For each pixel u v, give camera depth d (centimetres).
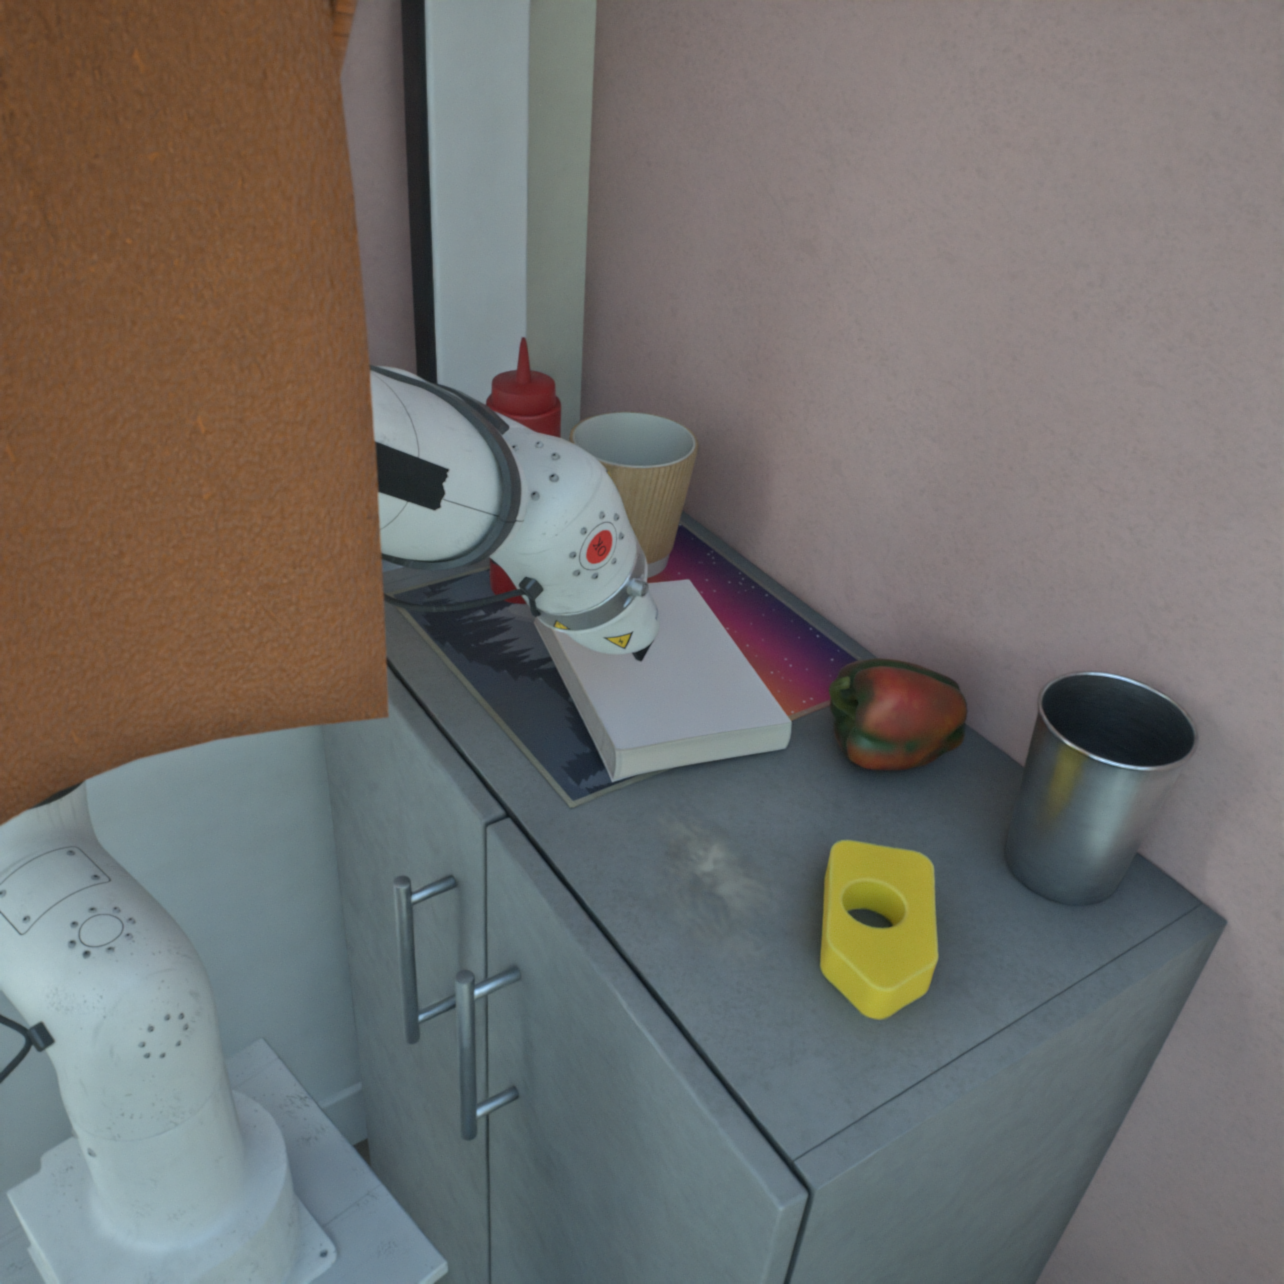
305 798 119.3
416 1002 88.5
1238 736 69.4
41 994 55.2
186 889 116.9
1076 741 75.1
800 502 96.2
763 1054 63.2
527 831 75.4
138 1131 59.0
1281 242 59.2
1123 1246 89.6
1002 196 72.3
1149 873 76.3
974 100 71.9
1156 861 77.0
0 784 19.0
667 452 100.3
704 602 93.3
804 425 93.1
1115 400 69.9
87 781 104.3
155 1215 63.5
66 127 15.3
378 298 102.8
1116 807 67.7
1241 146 59.4
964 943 70.4
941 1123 62.6
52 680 19.1
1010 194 71.8
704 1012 65.1
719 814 77.7
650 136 99.0
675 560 102.8
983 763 83.8
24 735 19.1
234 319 17.6
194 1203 64.2
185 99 15.7
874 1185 61.7
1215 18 58.4
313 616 20.9
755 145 88.9
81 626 19.0
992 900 73.4
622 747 77.9
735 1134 59.6
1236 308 62.2
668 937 69.1
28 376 16.5
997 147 71.6
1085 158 66.9
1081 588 75.7
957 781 82.1
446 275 97.1
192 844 114.4
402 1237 74.2
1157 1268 87.2
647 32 95.5
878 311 83.3
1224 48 58.5
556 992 73.5
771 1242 58.6
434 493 54.3
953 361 79.1
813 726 85.8
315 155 16.7
